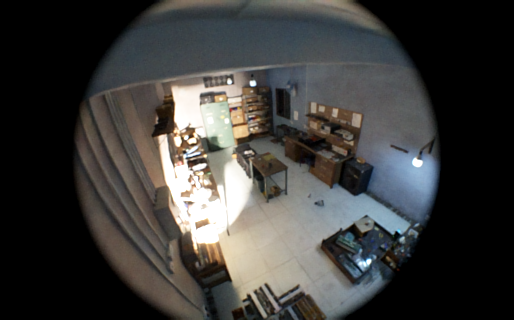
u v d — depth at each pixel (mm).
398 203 3190
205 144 6647
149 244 1140
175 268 1491
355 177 3669
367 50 978
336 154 3805
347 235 2887
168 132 2190
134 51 514
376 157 3470
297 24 724
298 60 807
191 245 1897
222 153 6556
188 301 1420
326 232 3066
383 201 3539
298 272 2468
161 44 545
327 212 3500
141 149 1659
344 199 3776
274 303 1929
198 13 505
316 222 3304
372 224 2811
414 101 2435
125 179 1100
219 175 5173
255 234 3198
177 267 1561
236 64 693
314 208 3643
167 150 3287
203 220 3555
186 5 416
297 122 5843
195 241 2097
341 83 3768
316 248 2802
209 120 6179
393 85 2706
